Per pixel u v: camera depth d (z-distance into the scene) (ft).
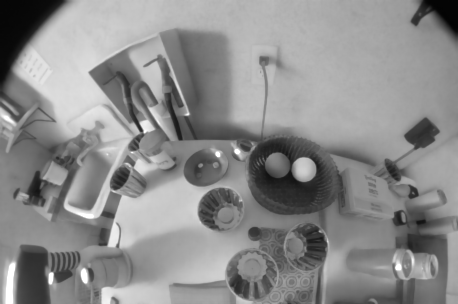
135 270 0.883
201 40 0.586
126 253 0.918
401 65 0.370
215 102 1.214
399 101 0.649
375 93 0.714
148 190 1.142
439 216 0.814
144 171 1.222
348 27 0.333
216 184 1.149
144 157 1.125
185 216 1.053
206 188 1.137
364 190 0.896
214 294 0.831
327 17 0.324
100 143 1.647
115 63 0.570
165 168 1.119
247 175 0.856
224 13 0.399
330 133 1.392
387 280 0.802
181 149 1.303
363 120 1.049
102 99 0.908
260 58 0.683
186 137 1.796
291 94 1.029
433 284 0.485
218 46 0.646
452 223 0.495
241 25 0.486
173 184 1.157
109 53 0.466
